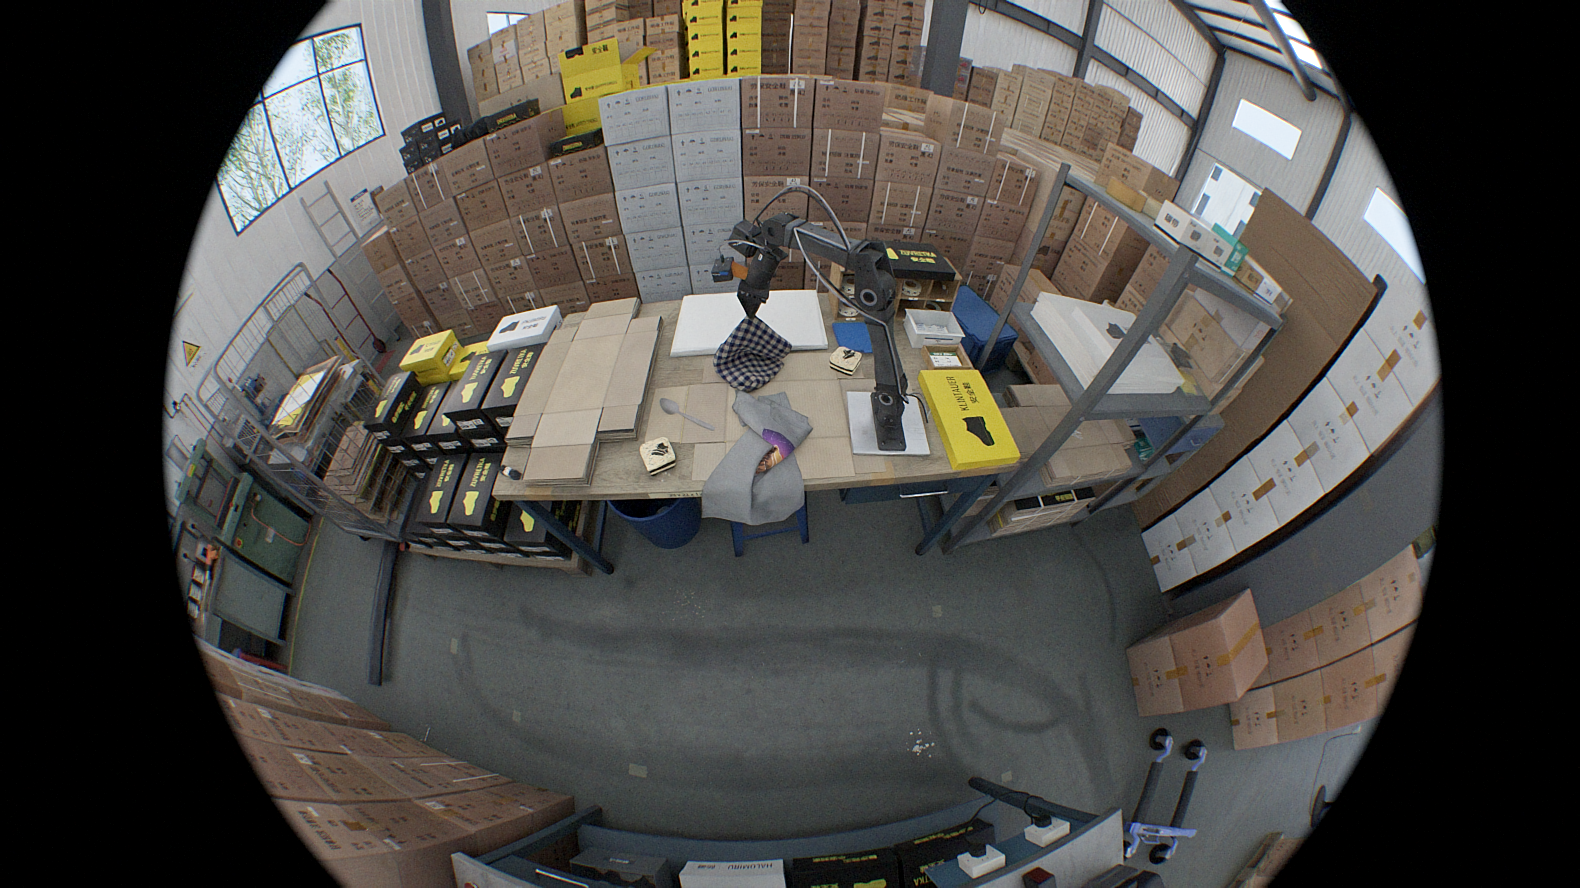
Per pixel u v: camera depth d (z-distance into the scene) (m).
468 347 1.414
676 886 0.610
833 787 1.011
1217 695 0.644
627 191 1.848
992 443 0.936
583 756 0.977
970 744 1.093
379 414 0.991
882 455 0.937
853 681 1.270
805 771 1.049
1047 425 1.235
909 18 3.156
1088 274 1.990
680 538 1.488
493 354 1.205
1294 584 0.572
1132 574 1.497
